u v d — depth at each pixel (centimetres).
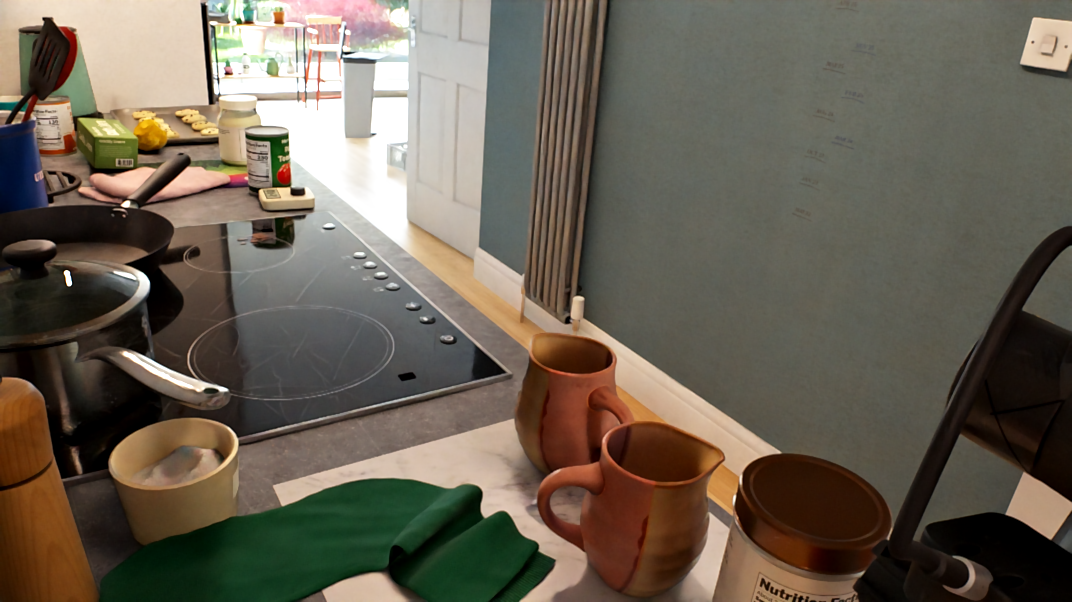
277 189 125.1
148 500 47.9
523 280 290.4
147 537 49.8
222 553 50.3
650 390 243.2
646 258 237.5
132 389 64.0
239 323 81.7
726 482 211.5
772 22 181.9
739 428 212.8
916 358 163.6
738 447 212.8
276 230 110.4
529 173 288.7
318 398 69.0
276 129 128.3
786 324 193.6
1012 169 139.9
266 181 126.4
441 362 77.2
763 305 199.3
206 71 195.2
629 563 46.7
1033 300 140.4
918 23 150.9
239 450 61.7
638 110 229.4
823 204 178.1
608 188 248.3
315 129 609.2
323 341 79.4
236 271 95.0
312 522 53.9
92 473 56.4
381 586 49.2
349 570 50.0
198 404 50.0
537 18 267.4
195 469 52.4
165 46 185.5
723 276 210.2
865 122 165.1
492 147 309.9
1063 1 127.5
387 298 90.9
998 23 137.6
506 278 313.8
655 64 219.7
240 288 90.3
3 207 98.5
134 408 65.0
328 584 48.7
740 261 203.8
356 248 105.9
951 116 148.4
